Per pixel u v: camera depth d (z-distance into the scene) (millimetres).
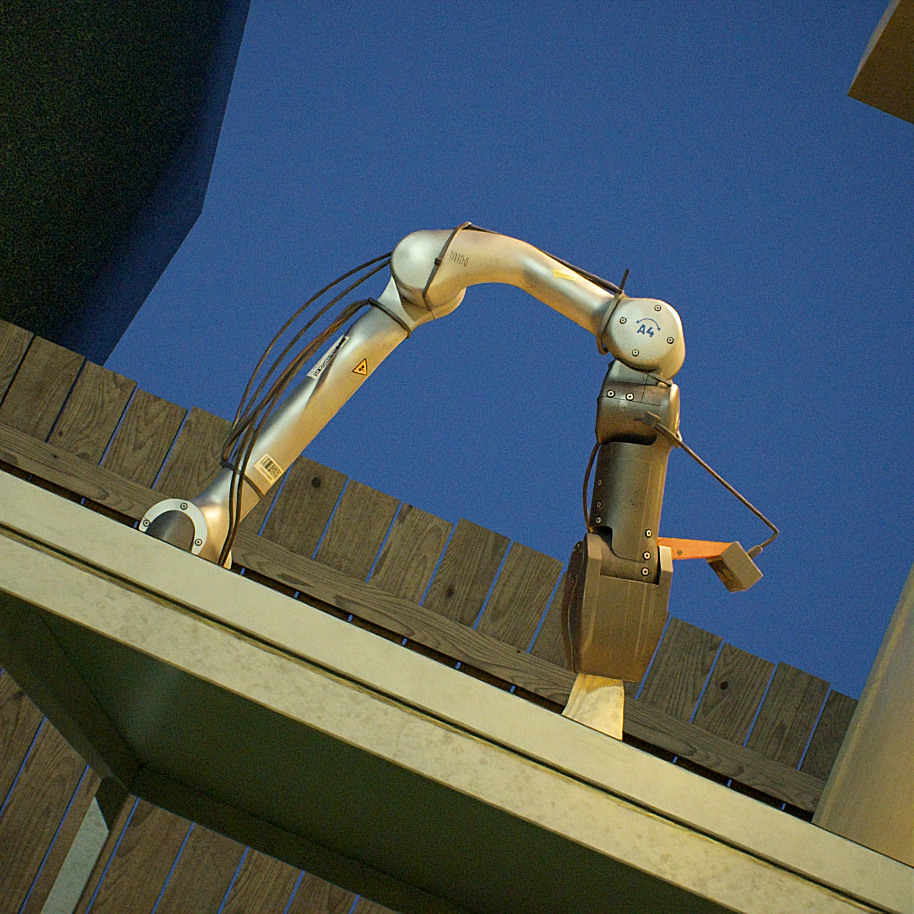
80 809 6024
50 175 9296
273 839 2948
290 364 2274
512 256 2338
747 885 1444
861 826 3690
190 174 10118
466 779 1448
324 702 1452
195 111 9750
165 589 1451
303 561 6154
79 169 9383
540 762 1454
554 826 1445
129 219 9615
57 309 9485
